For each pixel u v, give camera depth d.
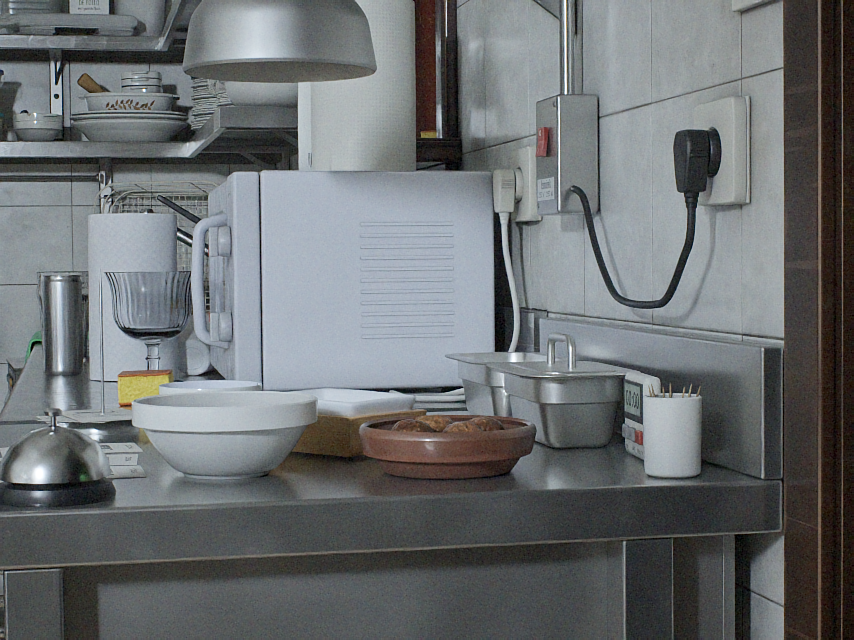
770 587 1.234
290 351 1.845
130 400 1.845
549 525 1.160
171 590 1.150
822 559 1.120
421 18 2.780
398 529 1.137
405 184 1.863
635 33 1.510
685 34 1.387
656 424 1.208
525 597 1.205
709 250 1.343
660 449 1.207
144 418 1.212
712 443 1.285
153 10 4.062
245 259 1.831
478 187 1.880
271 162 4.266
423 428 1.237
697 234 1.368
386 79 1.959
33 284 4.152
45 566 1.087
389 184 1.860
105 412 1.600
